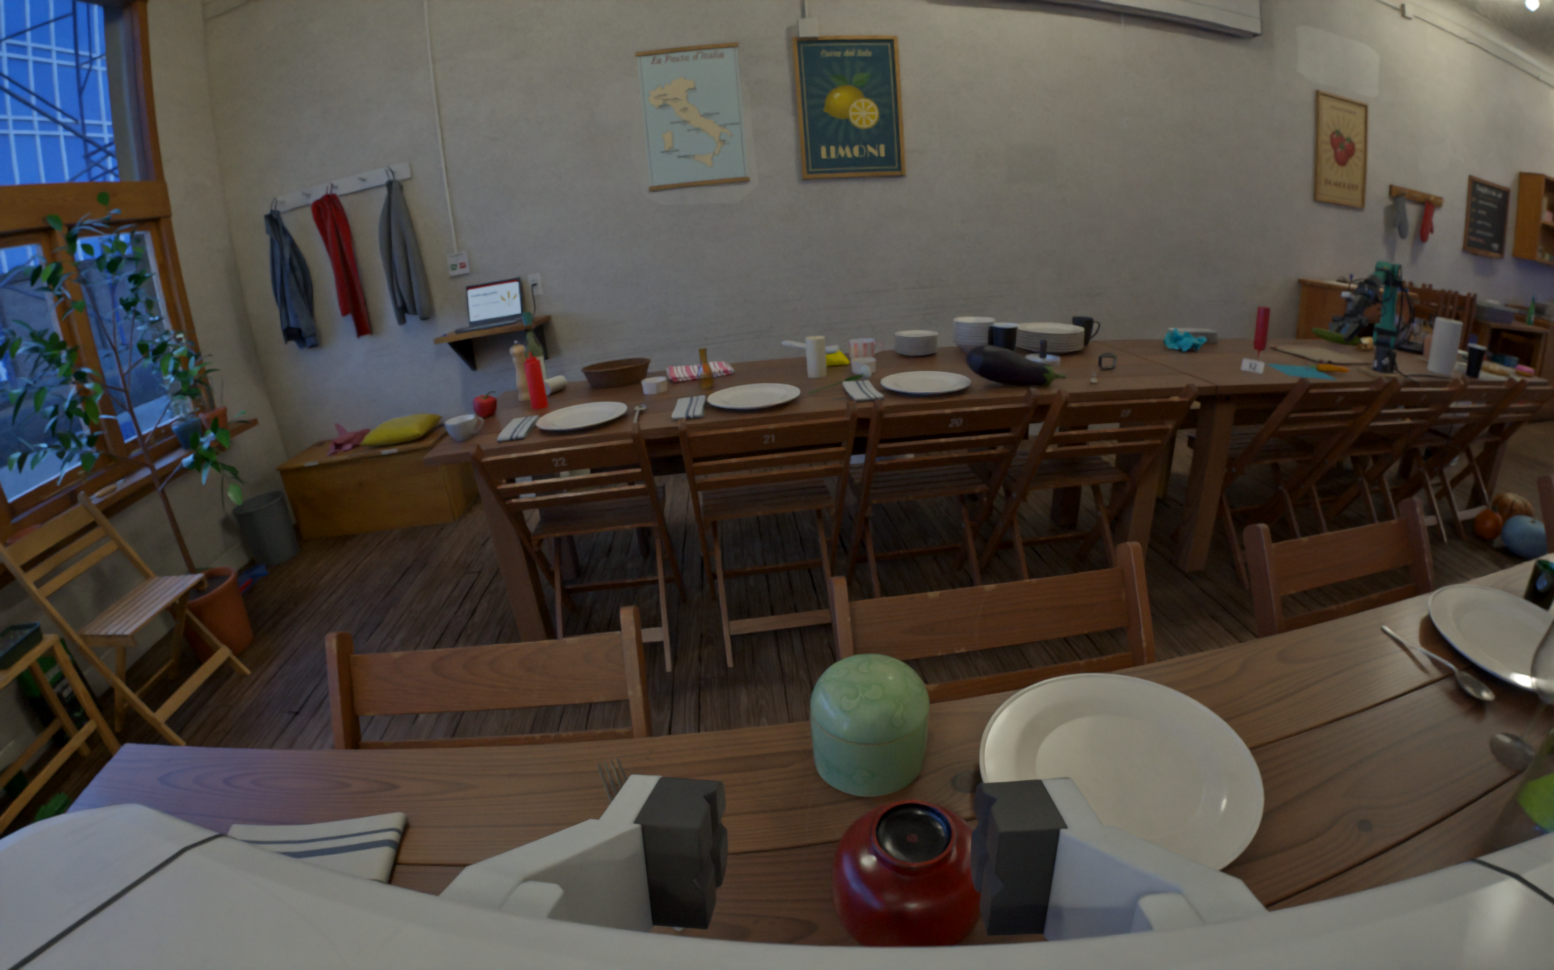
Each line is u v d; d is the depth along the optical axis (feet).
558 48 8.918
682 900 0.273
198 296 8.651
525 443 5.641
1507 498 7.005
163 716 5.367
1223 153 10.226
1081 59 9.475
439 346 10.770
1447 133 9.865
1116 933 0.215
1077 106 9.840
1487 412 6.132
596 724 5.846
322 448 10.654
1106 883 0.222
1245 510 7.831
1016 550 6.933
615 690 2.628
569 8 8.651
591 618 7.564
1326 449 6.485
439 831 1.785
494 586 8.444
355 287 10.059
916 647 2.736
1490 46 8.773
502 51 8.826
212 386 8.614
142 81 6.589
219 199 8.952
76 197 5.752
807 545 8.867
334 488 10.193
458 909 0.166
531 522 10.357
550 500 5.722
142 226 7.306
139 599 5.568
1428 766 1.497
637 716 2.519
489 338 10.815
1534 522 6.130
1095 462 6.936
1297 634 2.251
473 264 10.256
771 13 8.977
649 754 2.092
